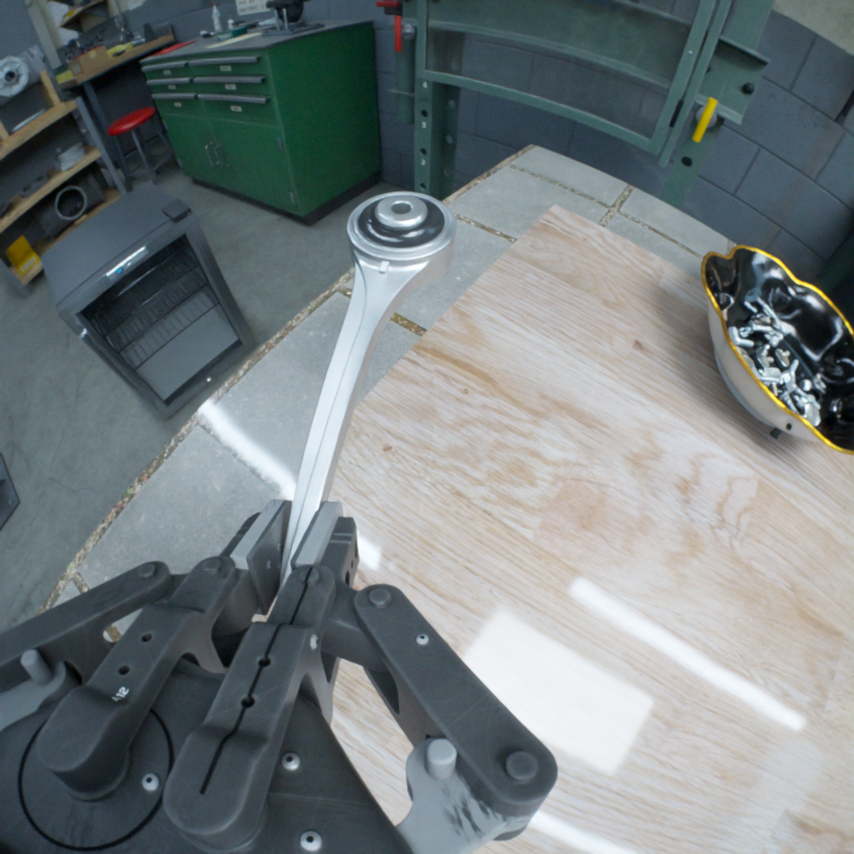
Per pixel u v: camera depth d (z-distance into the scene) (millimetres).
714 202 997
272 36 971
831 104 503
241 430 294
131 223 818
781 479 280
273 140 1260
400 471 279
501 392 311
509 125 1245
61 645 59
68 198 1707
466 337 335
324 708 75
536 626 233
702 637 225
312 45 1000
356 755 194
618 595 241
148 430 1180
